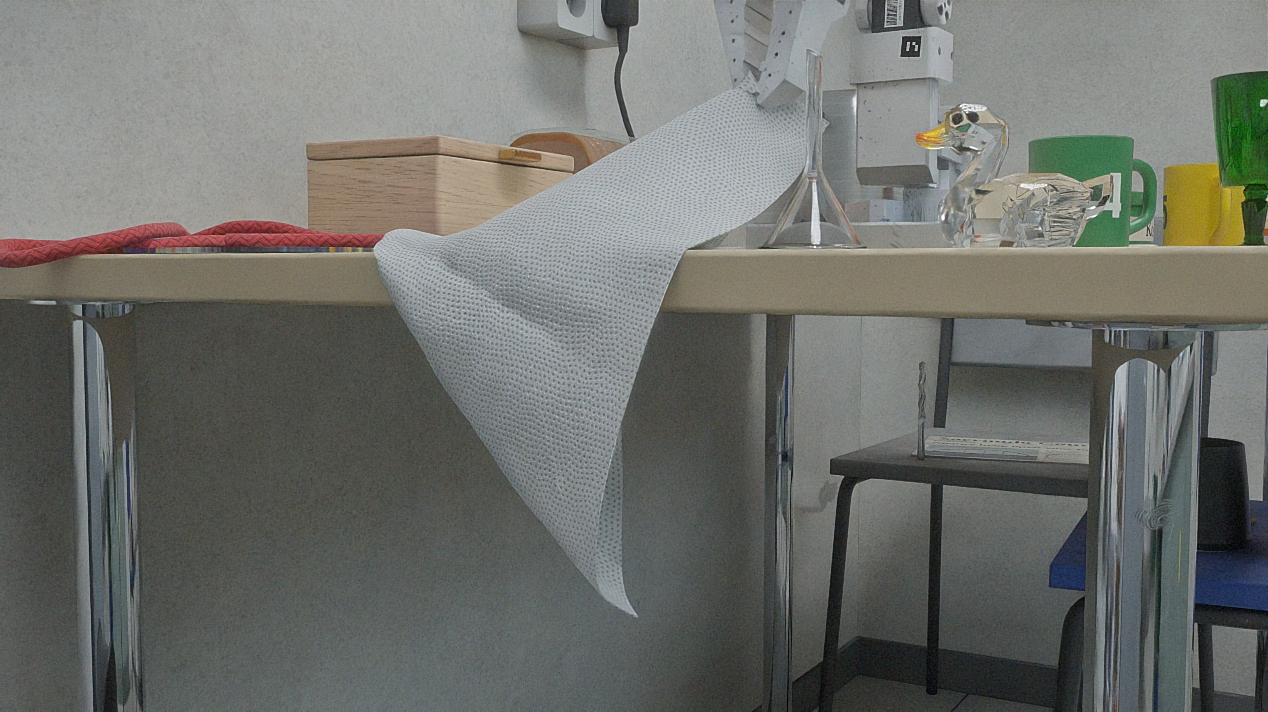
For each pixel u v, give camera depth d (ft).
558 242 1.746
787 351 5.544
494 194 3.065
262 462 3.325
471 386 1.751
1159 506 1.530
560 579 4.597
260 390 3.310
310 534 3.488
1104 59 6.518
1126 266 1.372
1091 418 1.592
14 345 2.701
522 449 1.706
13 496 2.712
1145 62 6.421
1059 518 6.768
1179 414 1.524
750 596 6.055
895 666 7.259
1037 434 6.800
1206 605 3.457
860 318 7.244
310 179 3.032
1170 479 1.529
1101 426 1.568
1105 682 1.574
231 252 2.136
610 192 1.799
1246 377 6.273
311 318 3.461
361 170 2.960
